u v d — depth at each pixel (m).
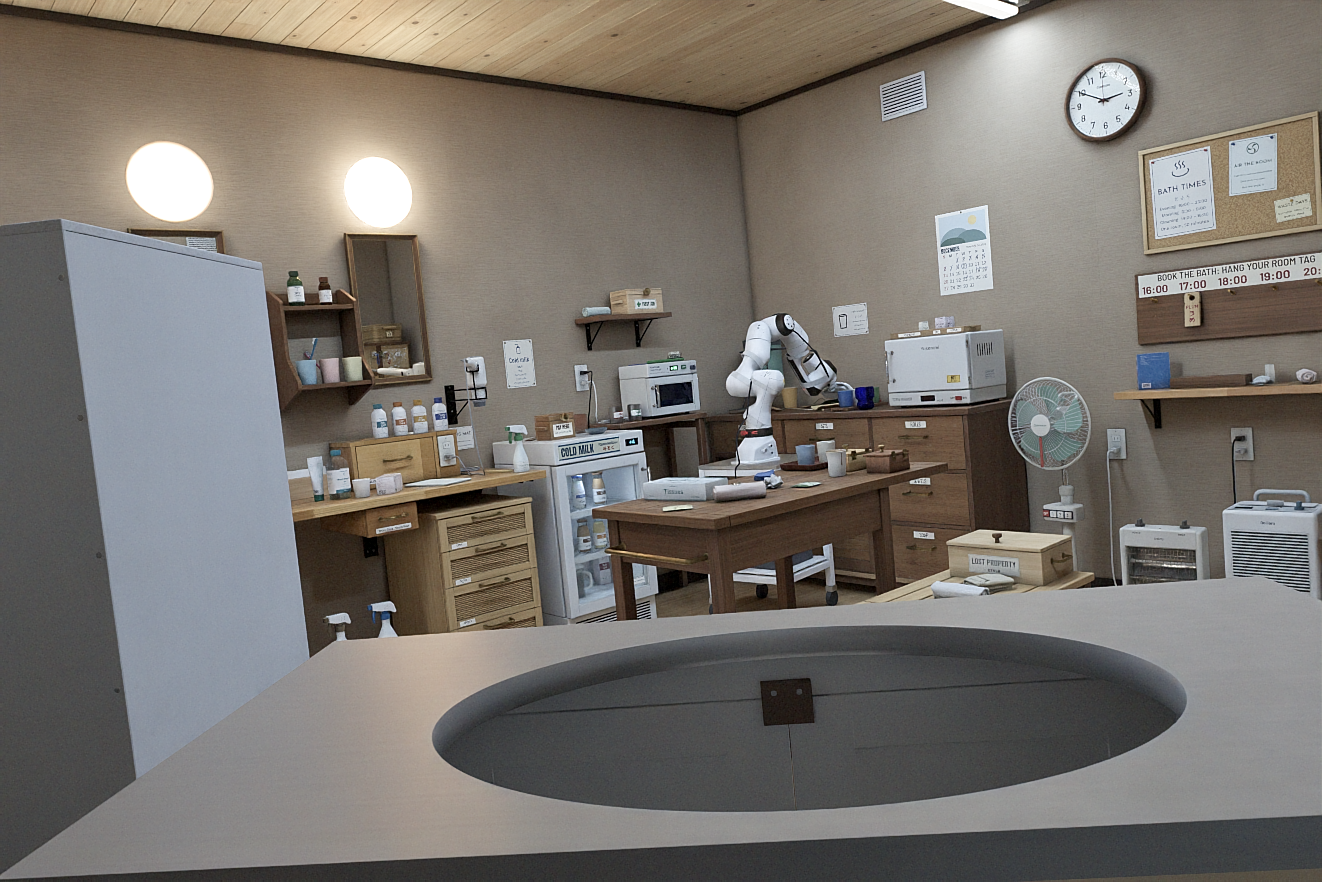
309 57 3.660
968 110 4.146
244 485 1.359
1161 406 3.685
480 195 4.139
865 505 2.810
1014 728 0.866
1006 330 4.131
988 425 3.936
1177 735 0.566
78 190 3.158
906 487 4.091
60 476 1.041
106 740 1.061
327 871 0.508
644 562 2.657
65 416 1.036
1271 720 0.575
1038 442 3.782
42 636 1.056
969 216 4.199
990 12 3.798
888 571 2.870
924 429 3.990
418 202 3.949
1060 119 3.850
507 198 4.227
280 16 3.323
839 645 0.858
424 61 3.916
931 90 4.269
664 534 2.577
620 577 2.736
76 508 1.043
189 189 3.284
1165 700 0.677
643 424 4.347
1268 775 0.507
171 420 1.192
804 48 4.211
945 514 3.961
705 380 5.000
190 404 1.238
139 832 0.567
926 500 4.023
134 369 1.125
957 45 4.150
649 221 4.760
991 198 4.113
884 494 2.860
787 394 4.879
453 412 4.041
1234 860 0.468
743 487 2.637
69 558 1.048
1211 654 0.696
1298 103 3.237
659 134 4.808
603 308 4.457
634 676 0.892
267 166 3.555
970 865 0.479
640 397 4.462
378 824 0.548
